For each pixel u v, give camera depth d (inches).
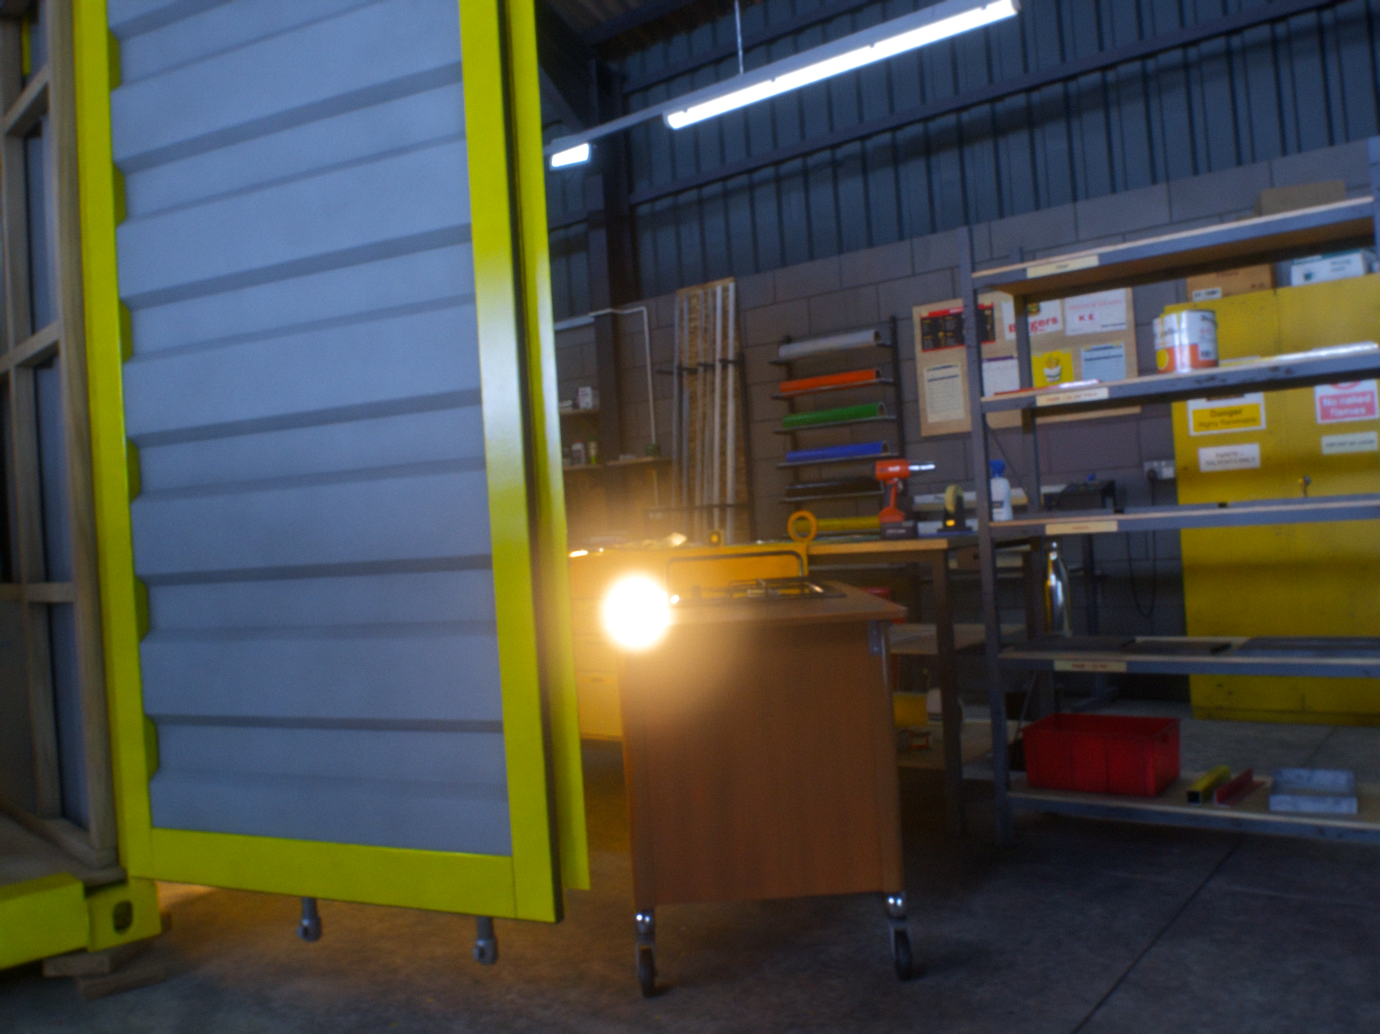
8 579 137.06
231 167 96.40
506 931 110.77
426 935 110.91
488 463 84.59
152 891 104.88
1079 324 216.90
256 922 117.55
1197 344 114.17
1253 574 182.94
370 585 91.08
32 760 121.63
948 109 238.42
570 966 100.70
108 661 106.30
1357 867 110.88
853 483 241.67
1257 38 203.21
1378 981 84.88
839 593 103.68
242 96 94.19
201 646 97.24
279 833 94.12
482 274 84.50
